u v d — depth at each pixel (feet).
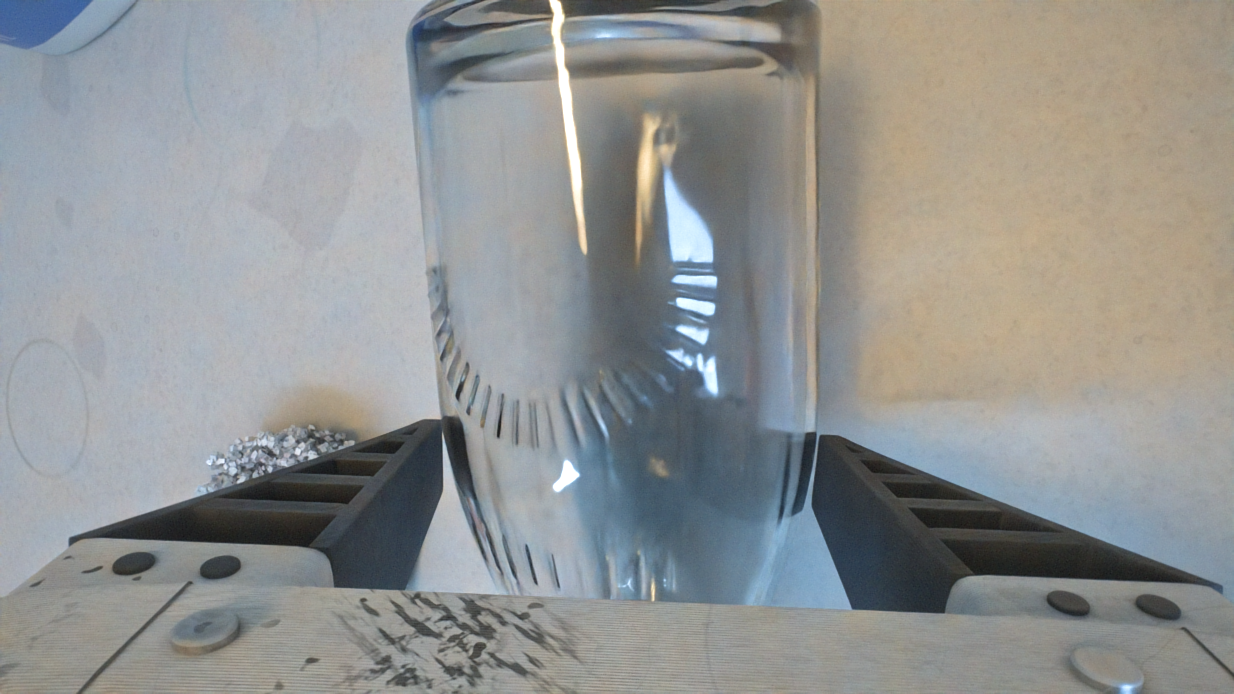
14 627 0.245
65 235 1.074
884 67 0.605
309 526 0.375
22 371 1.137
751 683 0.224
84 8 0.949
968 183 0.584
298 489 0.415
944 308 0.596
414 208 0.810
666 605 0.259
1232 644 0.253
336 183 0.855
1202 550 0.533
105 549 0.325
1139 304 0.541
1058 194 0.559
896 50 0.600
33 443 1.135
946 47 0.585
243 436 0.941
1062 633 0.252
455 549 0.811
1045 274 0.565
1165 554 0.543
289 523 0.375
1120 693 0.224
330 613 0.249
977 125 0.579
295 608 0.251
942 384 0.599
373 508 0.392
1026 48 0.562
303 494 0.416
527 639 0.239
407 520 0.460
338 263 0.860
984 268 0.582
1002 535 0.374
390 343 0.834
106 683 0.217
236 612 0.248
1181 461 0.536
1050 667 0.235
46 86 1.074
